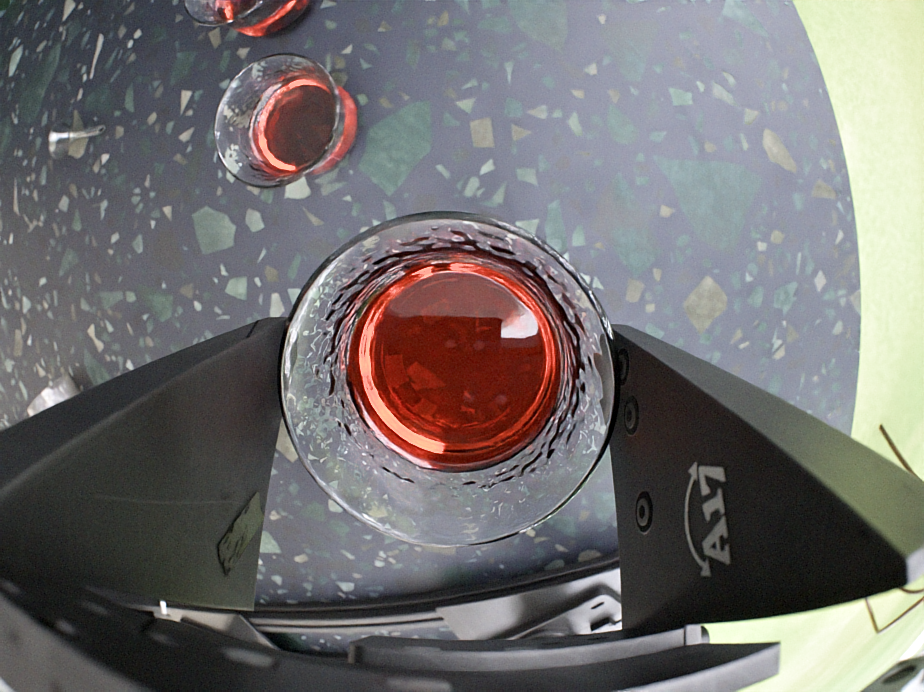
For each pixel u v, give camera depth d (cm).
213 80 25.4
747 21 20.5
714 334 30.1
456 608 38.4
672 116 24.6
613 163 26.4
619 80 24.1
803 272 27.4
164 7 22.5
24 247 31.3
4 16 18.4
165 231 30.1
